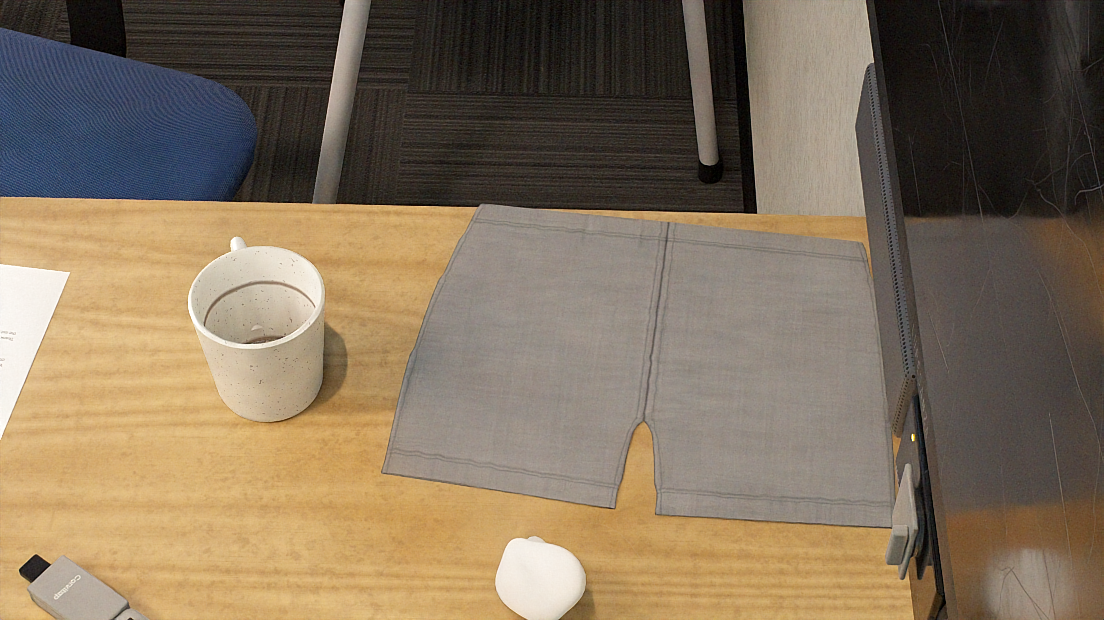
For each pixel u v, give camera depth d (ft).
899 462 2.769
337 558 3.892
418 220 4.519
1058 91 1.748
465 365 4.219
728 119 8.256
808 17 5.974
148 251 4.446
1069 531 1.675
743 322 4.309
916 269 2.435
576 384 4.187
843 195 5.136
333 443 4.084
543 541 3.867
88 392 4.170
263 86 8.368
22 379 4.189
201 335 3.922
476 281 4.383
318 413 4.137
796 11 6.294
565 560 3.722
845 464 4.050
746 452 4.069
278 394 4.029
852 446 4.081
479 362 4.225
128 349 4.251
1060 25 1.746
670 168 8.055
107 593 3.769
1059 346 1.724
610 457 4.056
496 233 4.482
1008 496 1.906
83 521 3.946
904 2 2.565
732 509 3.970
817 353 4.250
